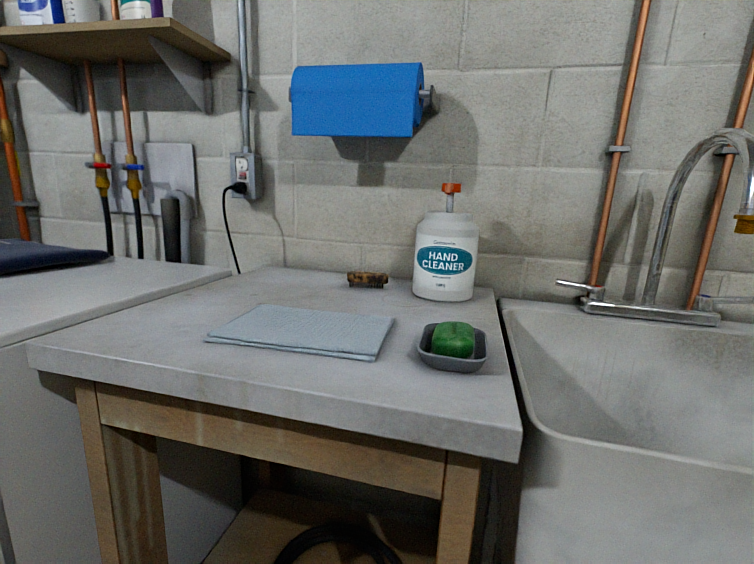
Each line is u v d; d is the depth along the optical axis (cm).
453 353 46.5
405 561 88.4
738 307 81.1
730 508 35.5
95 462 55.3
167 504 85.3
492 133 85.1
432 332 56.0
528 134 83.5
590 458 37.5
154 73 101.7
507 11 79.4
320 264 102.4
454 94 85.2
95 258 95.9
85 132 111.2
